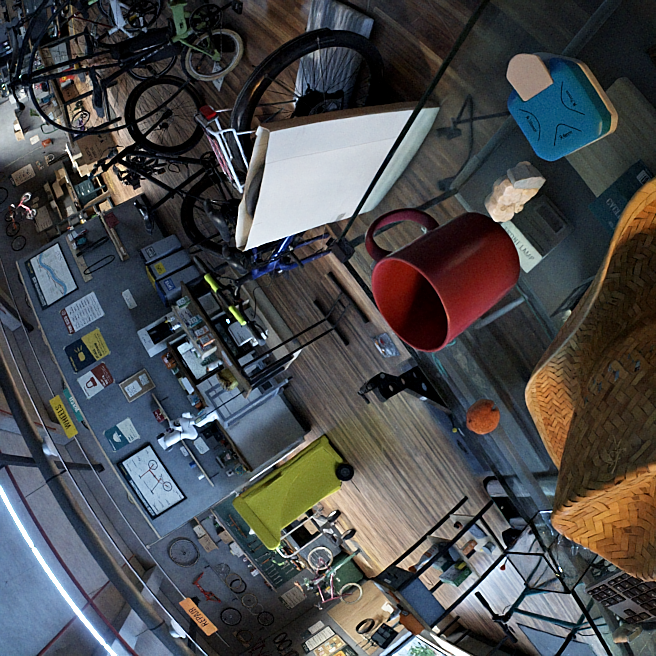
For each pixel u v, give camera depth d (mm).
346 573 8259
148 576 6929
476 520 2368
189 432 4235
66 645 2920
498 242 311
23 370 8087
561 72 179
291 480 4444
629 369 202
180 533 8303
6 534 3463
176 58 2730
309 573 8696
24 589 3023
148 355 5469
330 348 3363
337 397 3804
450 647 4135
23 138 7807
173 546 8152
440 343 321
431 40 1230
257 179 1373
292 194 1476
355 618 6876
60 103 4190
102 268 5672
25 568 3363
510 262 315
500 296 324
